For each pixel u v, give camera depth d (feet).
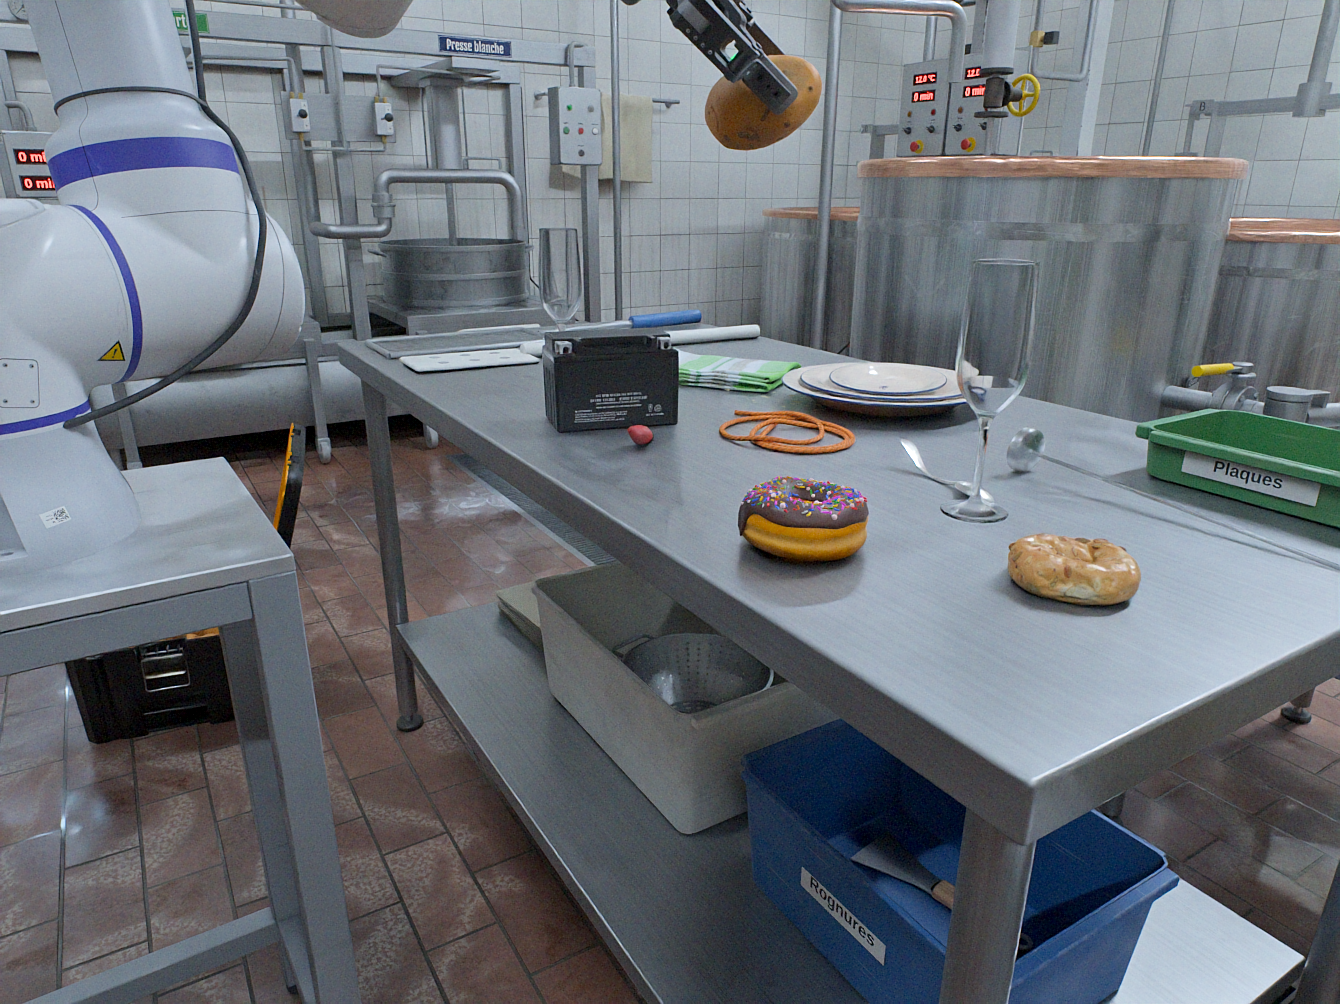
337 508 10.334
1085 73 12.190
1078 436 3.442
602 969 4.288
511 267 13.298
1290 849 5.099
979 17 11.537
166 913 4.599
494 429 3.484
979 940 1.731
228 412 11.372
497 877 4.853
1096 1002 3.140
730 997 3.179
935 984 2.784
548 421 3.607
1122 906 2.856
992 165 5.147
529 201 15.544
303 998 3.602
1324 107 10.441
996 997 1.774
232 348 2.869
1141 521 2.569
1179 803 5.474
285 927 3.938
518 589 6.004
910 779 4.057
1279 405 5.003
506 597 5.888
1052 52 16.663
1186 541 2.425
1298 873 4.920
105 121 2.553
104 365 2.560
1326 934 3.180
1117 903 2.867
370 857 4.990
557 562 8.900
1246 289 9.283
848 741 3.849
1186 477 2.845
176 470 3.243
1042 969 2.636
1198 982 3.252
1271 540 2.368
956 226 5.388
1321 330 9.078
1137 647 1.863
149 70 2.635
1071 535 2.461
